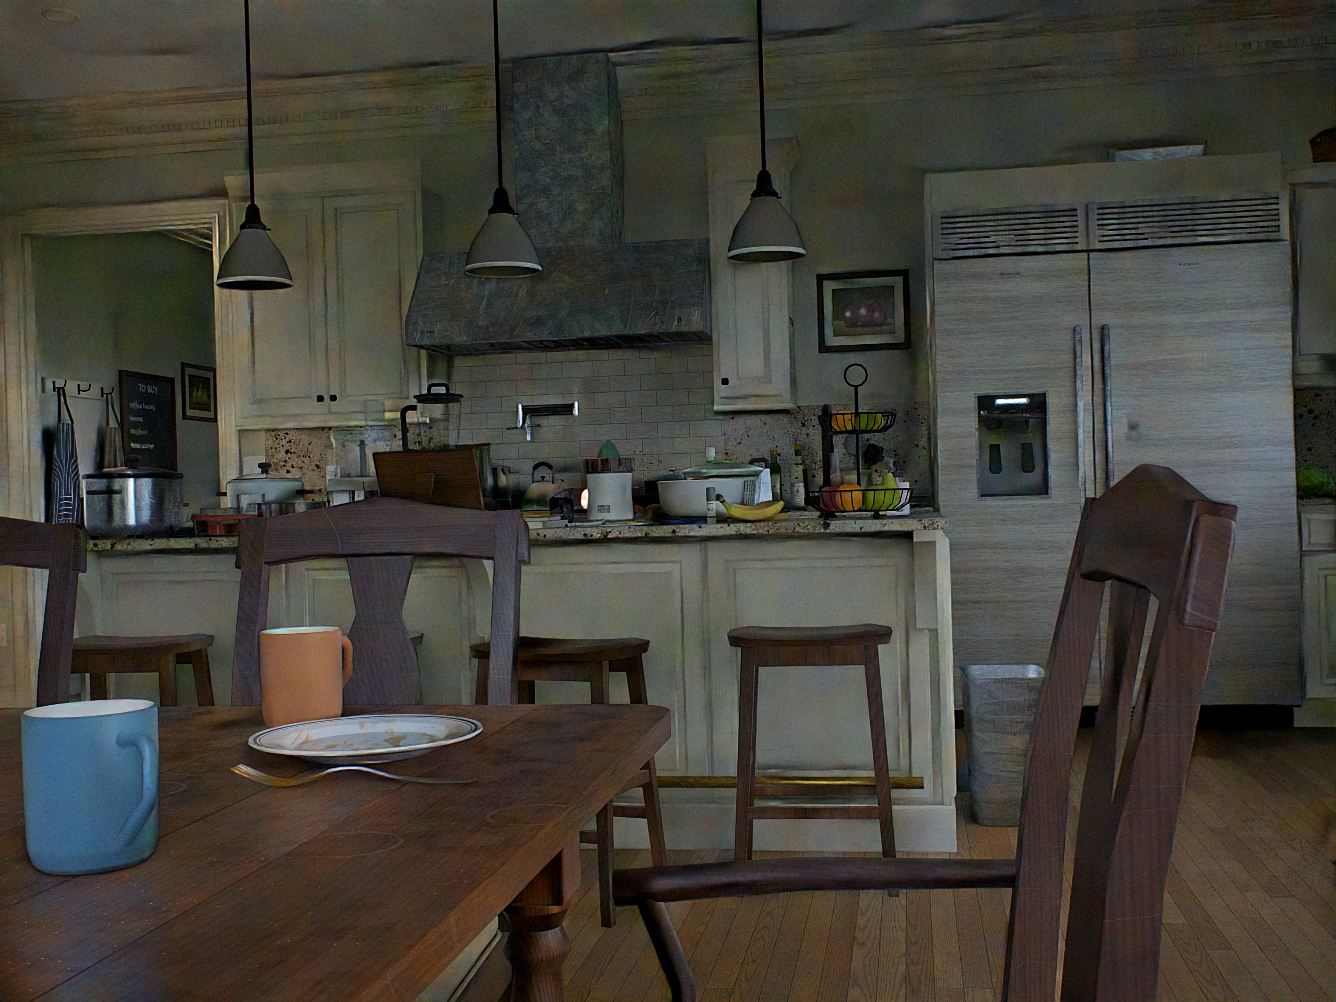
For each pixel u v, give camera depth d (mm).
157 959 727
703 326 6159
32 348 7381
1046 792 1194
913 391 6594
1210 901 3428
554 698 4151
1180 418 5736
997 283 5847
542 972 1481
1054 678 1193
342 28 6085
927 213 5955
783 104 6666
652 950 3178
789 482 6667
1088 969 855
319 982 684
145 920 797
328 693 1469
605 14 6006
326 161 7044
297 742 1339
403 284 6638
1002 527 5851
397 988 712
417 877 872
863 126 6622
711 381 6733
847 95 6614
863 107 6621
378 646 1997
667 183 6772
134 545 4060
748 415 6696
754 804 4066
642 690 3611
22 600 7309
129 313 8776
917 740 3983
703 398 6740
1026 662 5839
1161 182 5836
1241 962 2986
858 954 3109
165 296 9209
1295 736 5606
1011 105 6514
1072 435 5803
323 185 6696
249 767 1193
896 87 6577
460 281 6471
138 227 7234
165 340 9193
